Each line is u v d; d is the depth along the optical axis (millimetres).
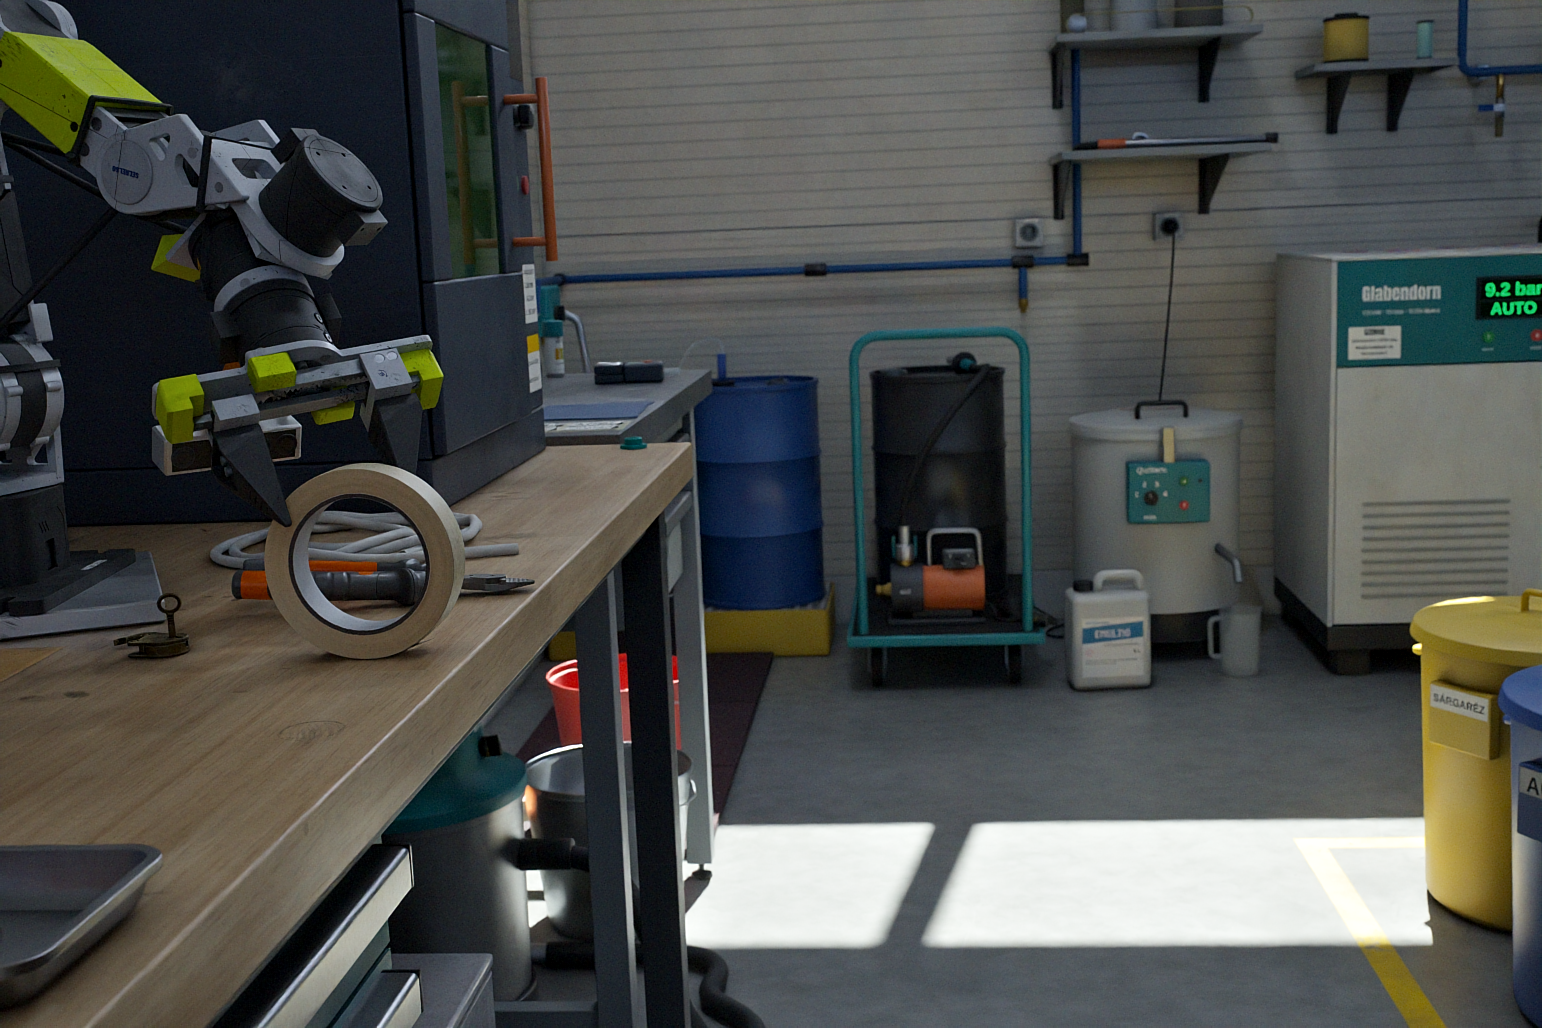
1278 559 4764
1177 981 2590
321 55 1428
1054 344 4856
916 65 4759
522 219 1847
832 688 4320
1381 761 3579
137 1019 559
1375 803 3328
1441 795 2768
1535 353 4059
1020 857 3121
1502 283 4035
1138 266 4802
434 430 1475
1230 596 4435
